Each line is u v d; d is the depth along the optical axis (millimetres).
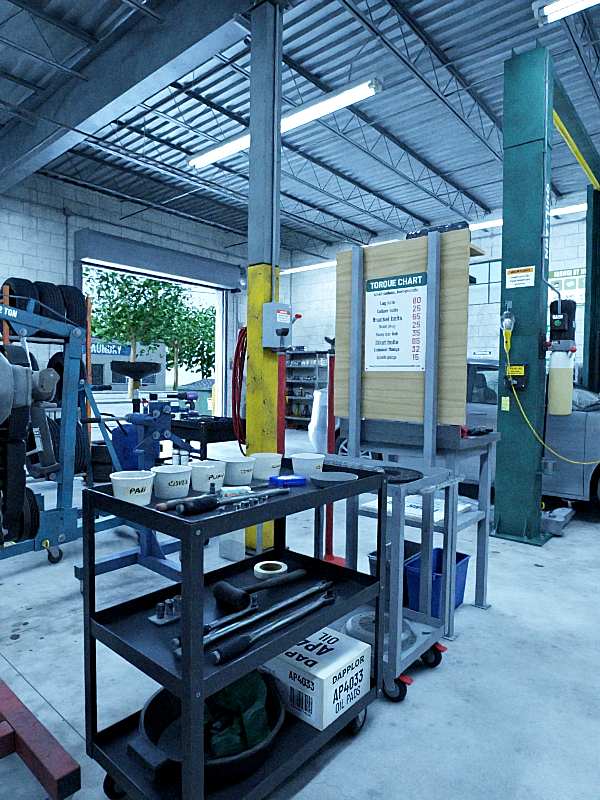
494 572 3008
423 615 2084
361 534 3735
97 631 1270
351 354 2423
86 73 4815
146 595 1451
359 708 1513
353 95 4099
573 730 1622
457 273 2109
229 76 5117
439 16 4244
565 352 3469
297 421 12080
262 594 1558
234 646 1193
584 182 7698
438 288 2153
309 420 11835
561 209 6619
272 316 3136
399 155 6910
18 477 1274
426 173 7474
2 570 2913
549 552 3373
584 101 5425
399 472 1977
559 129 4372
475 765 1470
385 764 1473
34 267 7621
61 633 2207
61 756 1260
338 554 3296
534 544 3512
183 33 3804
